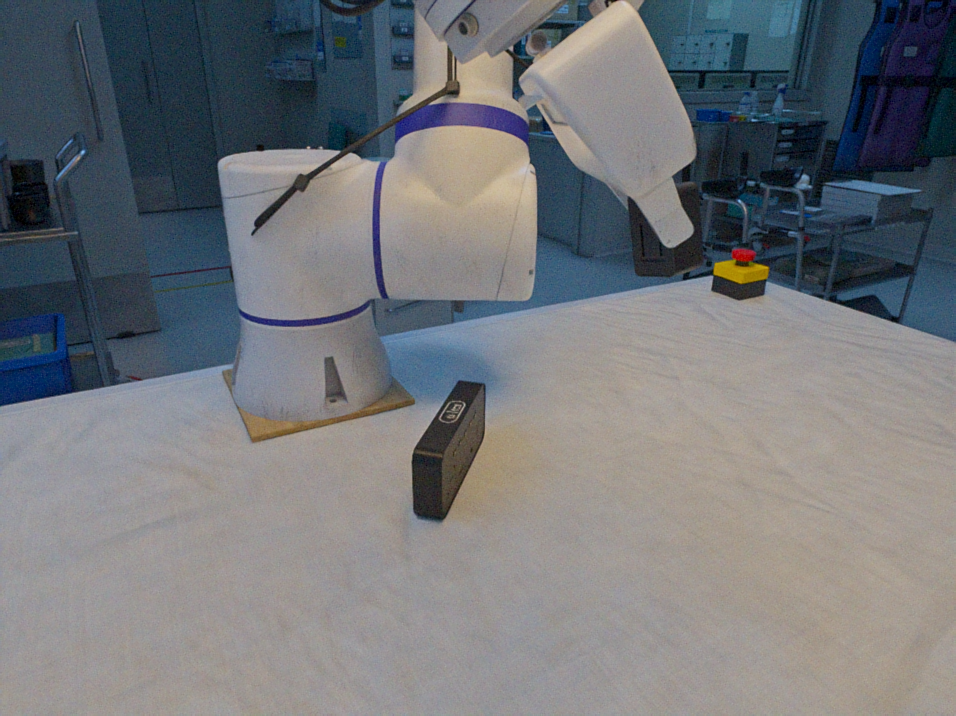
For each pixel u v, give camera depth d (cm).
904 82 421.1
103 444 73.9
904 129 436.6
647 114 28.1
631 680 46.0
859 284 270.5
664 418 80.2
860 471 70.0
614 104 28.1
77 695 44.6
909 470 70.3
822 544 59.3
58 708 43.7
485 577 55.2
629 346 100.7
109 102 284.2
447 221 70.0
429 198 70.4
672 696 44.9
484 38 33.1
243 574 55.3
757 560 57.3
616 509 63.7
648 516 62.8
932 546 59.1
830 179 535.9
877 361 96.2
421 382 88.8
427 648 48.4
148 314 322.0
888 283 409.4
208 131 585.8
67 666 46.8
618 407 82.7
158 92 559.2
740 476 69.0
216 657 47.6
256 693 44.9
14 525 60.9
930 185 456.3
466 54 34.6
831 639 49.5
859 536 60.3
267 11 574.1
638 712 43.8
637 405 83.3
